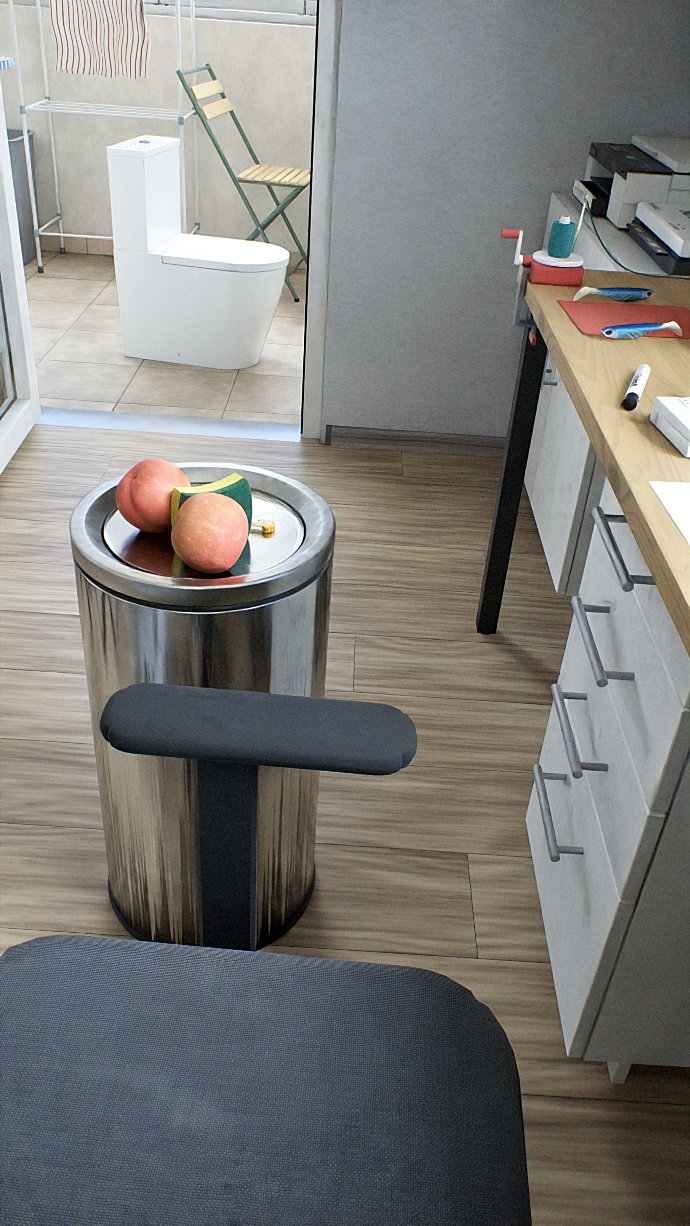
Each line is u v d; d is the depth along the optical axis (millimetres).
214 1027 723
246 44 3900
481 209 2402
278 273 3071
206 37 3891
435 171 2356
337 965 780
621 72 2226
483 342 2589
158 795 1140
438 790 1607
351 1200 625
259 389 3092
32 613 1967
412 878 1446
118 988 745
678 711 869
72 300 3771
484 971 1318
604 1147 1126
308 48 3901
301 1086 688
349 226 2434
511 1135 674
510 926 1383
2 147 2303
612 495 1129
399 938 1354
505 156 2333
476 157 2336
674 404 1022
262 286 3053
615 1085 1191
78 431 2734
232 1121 665
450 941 1355
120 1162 637
